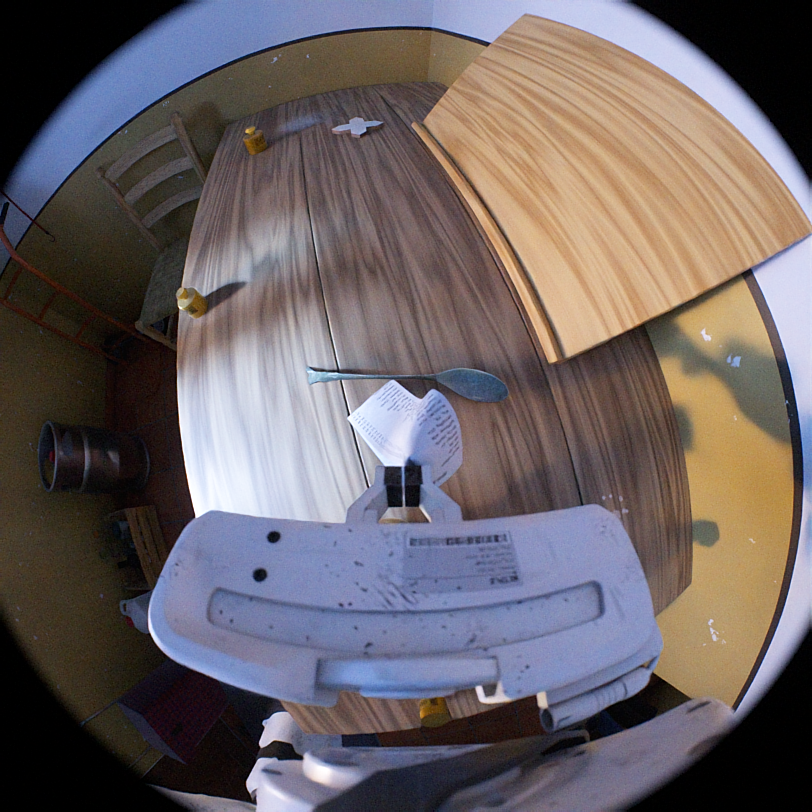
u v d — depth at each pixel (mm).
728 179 69
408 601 78
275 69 338
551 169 218
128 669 434
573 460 269
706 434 229
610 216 187
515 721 797
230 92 351
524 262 285
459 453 187
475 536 100
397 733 786
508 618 72
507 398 280
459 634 69
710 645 143
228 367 279
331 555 93
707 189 94
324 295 297
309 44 287
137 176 431
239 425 268
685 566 240
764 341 120
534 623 69
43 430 471
